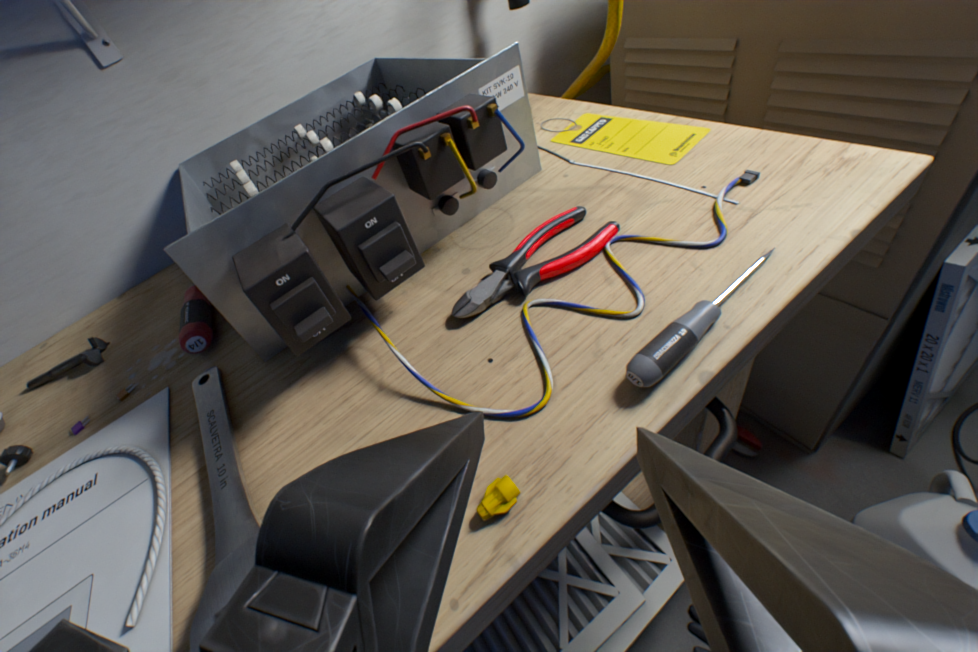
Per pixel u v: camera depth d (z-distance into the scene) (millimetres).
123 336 485
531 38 745
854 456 816
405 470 83
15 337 532
